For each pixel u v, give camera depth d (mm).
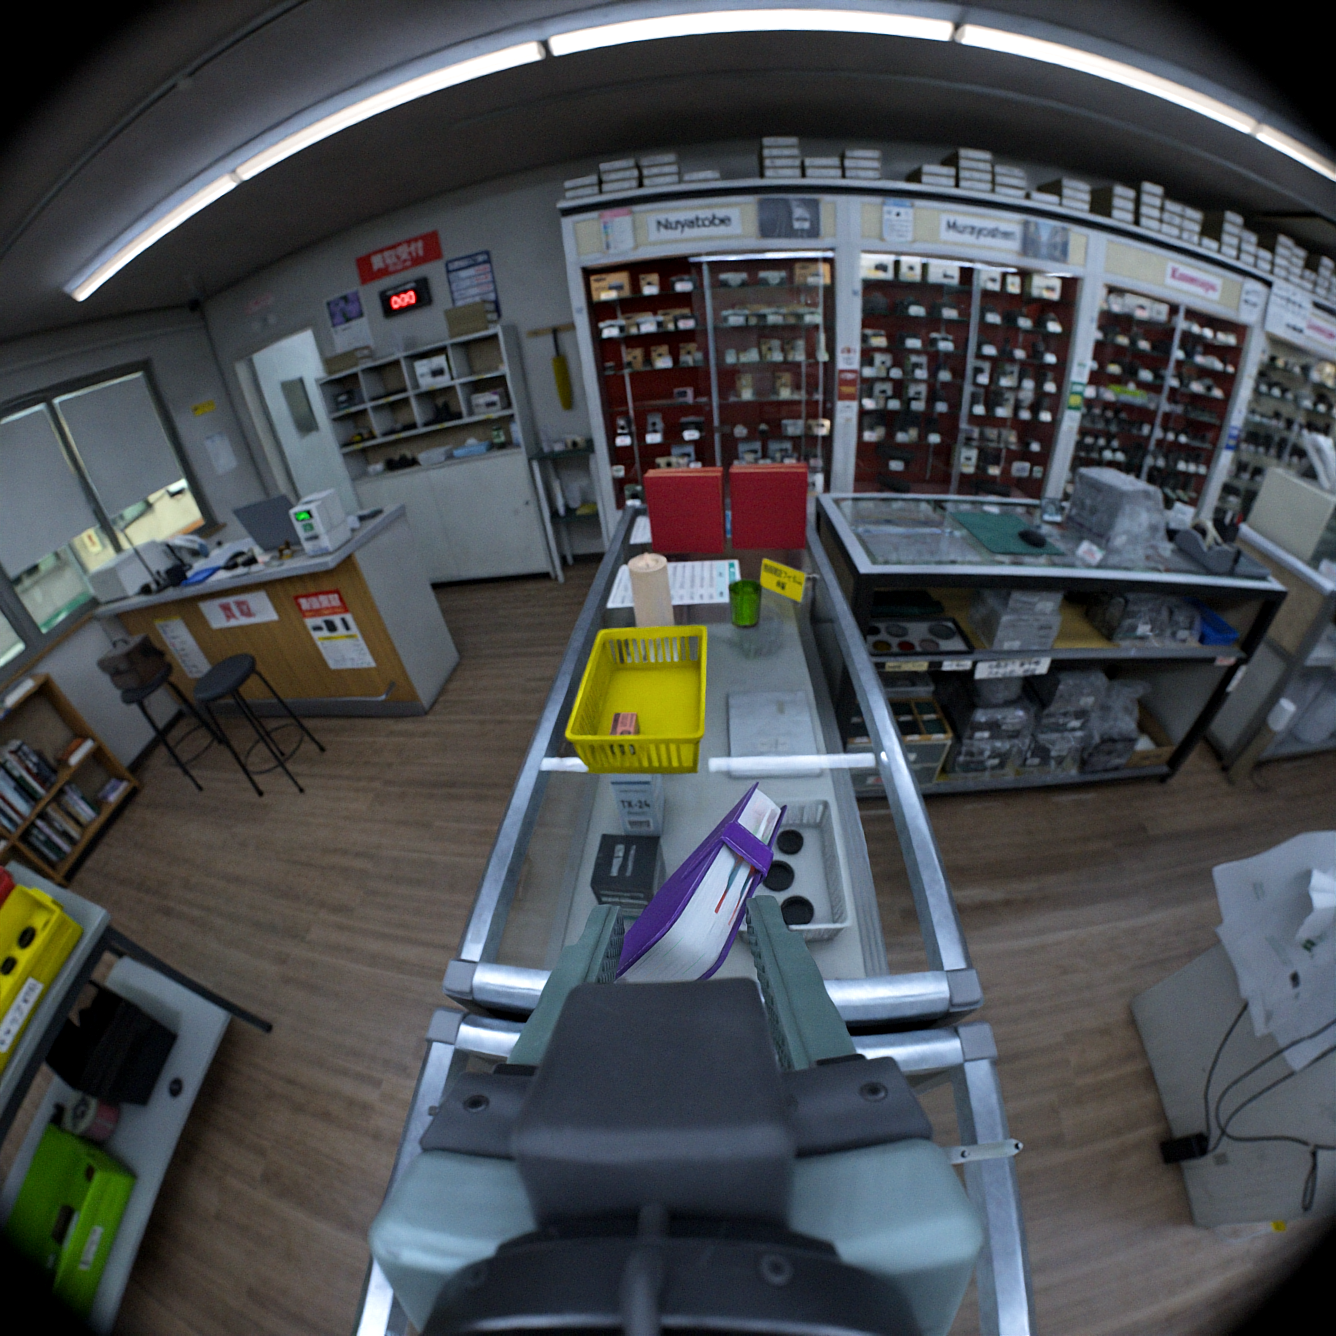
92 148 516
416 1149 348
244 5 376
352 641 2079
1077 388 2021
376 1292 238
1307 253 1257
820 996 110
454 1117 64
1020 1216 255
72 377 1556
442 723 2277
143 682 1702
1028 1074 931
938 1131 883
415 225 2117
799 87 1250
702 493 1173
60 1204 478
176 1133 743
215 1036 973
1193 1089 676
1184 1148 603
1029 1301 195
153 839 1781
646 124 1590
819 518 1596
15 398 1277
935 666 1271
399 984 1312
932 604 1418
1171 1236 504
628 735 659
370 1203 815
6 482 1357
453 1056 428
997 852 1462
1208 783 1462
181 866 1660
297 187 1373
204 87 561
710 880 191
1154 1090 785
